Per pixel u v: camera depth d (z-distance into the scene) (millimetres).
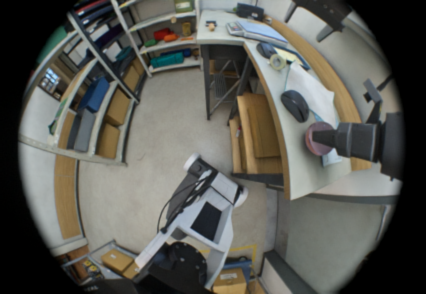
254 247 764
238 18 494
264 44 262
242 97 645
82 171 923
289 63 278
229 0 536
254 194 939
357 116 143
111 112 783
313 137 148
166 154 1041
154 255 119
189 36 951
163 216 865
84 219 687
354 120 159
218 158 1036
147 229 806
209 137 1093
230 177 987
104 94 672
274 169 522
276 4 279
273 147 494
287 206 727
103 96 665
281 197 843
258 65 270
